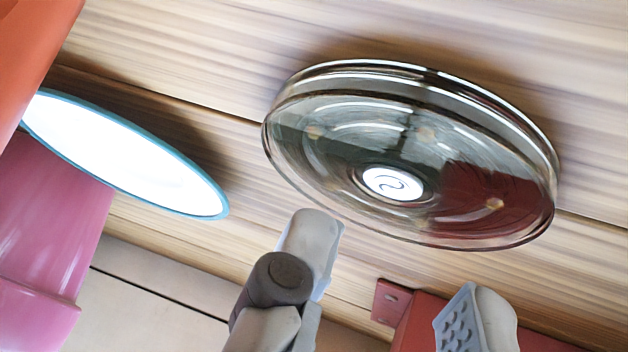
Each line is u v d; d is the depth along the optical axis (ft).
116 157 0.911
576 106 0.378
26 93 0.444
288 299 0.286
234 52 0.492
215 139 0.708
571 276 0.654
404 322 1.036
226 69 0.526
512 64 0.365
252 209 0.948
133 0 0.480
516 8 0.321
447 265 0.801
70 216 1.057
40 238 0.996
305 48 0.442
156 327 1.887
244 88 0.547
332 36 0.413
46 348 1.007
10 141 1.062
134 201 1.291
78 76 0.697
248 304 0.299
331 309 1.595
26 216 0.988
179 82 0.595
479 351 0.323
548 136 0.422
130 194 1.003
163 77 0.600
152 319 1.904
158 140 0.662
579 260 0.604
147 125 0.763
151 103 0.682
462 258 0.748
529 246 0.623
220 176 0.846
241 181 0.827
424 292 0.969
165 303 1.930
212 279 1.962
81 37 0.590
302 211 0.362
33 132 0.868
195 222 1.239
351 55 0.426
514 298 0.817
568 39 0.327
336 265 1.080
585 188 0.468
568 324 0.827
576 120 0.392
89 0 0.511
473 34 0.354
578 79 0.354
